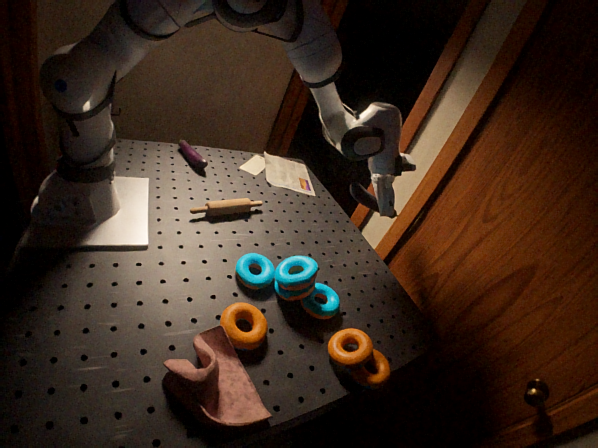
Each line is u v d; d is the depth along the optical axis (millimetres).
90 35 359
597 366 393
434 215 788
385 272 843
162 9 335
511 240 590
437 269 779
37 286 376
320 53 446
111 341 374
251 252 683
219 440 327
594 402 375
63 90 301
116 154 792
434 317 782
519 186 568
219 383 396
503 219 608
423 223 823
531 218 545
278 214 864
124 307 431
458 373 695
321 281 694
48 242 437
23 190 845
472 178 678
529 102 524
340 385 475
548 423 450
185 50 1097
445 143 728
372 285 757
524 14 479
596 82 389
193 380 340
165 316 455
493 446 554
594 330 409
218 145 1547
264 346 490
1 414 216
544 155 510
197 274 562
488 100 603
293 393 432
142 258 532
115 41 373
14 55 569
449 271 744
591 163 421
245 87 1374
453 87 699
